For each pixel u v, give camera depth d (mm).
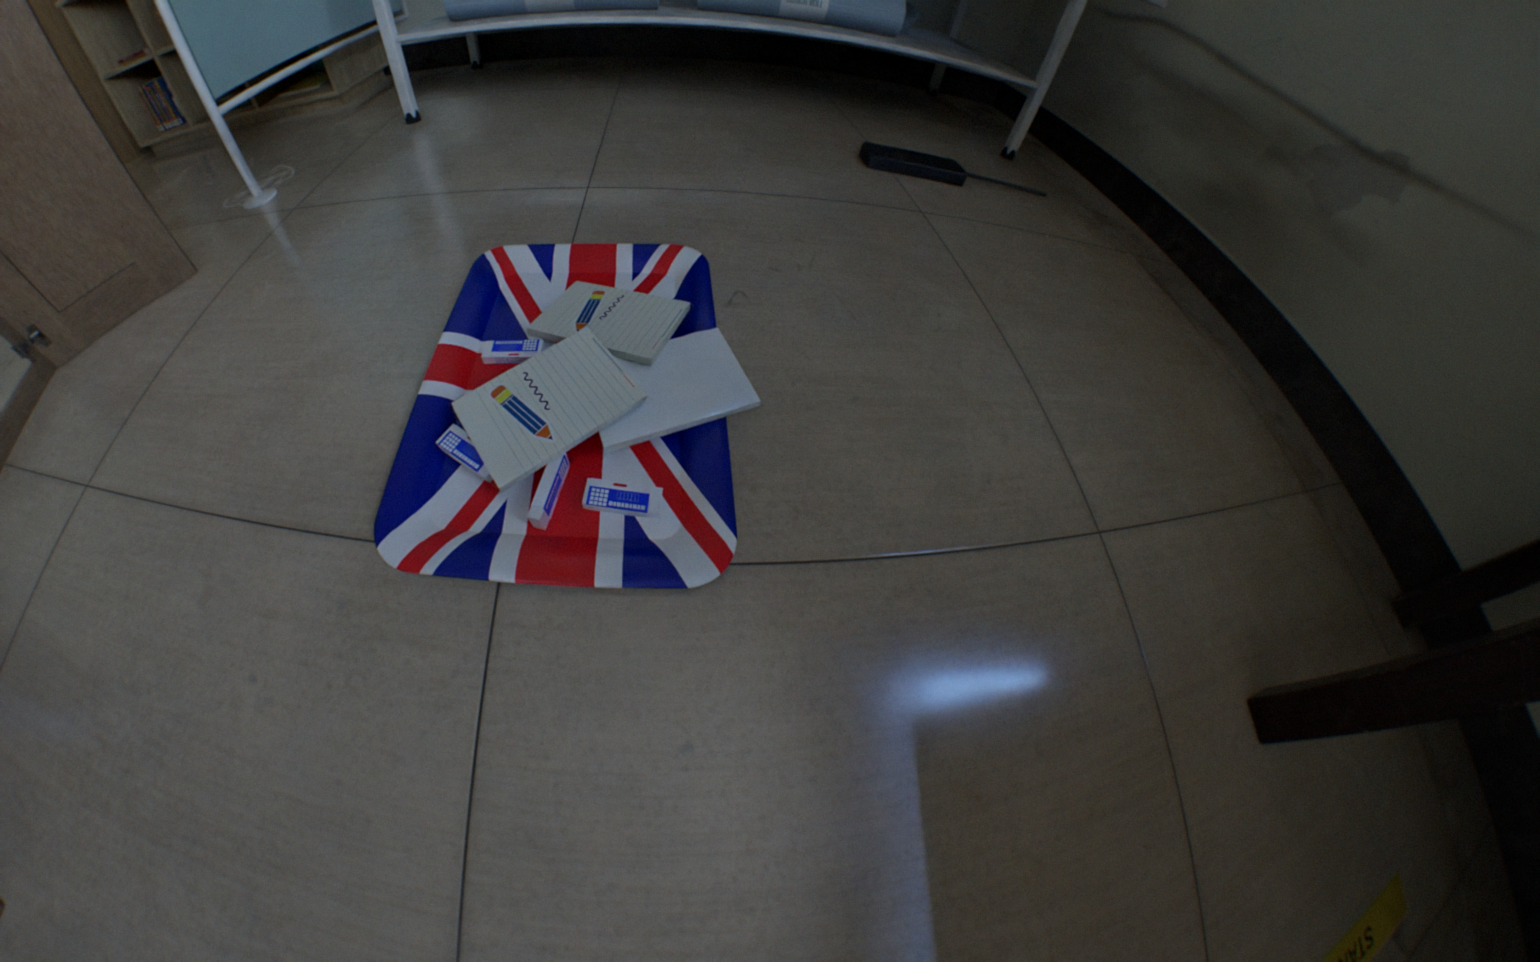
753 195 708
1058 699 266
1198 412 457
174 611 278
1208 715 229
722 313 526
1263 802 166
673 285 549
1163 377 498
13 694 186
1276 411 464
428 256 589
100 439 376
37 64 251
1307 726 161
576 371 409
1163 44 641
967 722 265
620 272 562
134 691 228
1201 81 576
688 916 194
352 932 164
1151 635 286
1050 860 191
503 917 187
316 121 1026
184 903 143
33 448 353
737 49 1281
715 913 195
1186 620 288
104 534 307
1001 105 1283
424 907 184
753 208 681
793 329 514
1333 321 392
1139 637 287
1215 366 523
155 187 860
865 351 497
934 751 254
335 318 511
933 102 1221
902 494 388
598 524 363
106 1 719
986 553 350
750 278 569
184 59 480
